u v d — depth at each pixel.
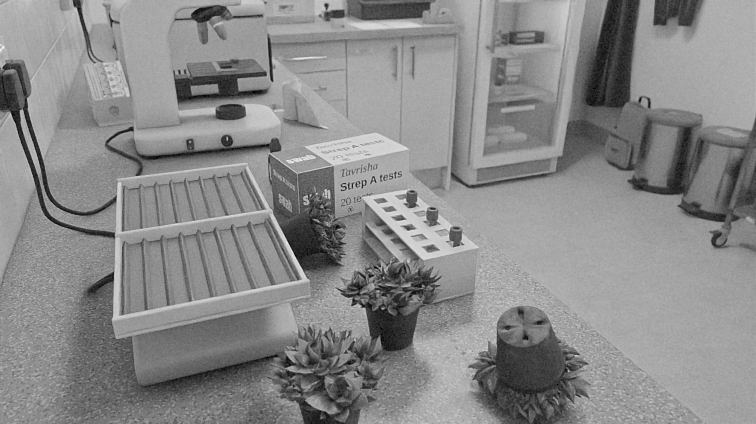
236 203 0.724
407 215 0.771
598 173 3.541
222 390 0.565
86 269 0.765
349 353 0.504
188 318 0.506
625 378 0.584
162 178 0.774
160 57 1.110
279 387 0.472
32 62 1.174
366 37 2.706
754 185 3.039
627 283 2.422
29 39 1.181
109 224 0.883
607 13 3.600
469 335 0.645
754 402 1.808
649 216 3.003
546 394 0.529
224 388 0.567
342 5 3.206
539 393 0.527
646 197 3.221
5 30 0.985
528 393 0.527
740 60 3.007
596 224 2.915
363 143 0.957
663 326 2.157
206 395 0.558
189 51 1.478
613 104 3.730
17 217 0.868
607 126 3.966
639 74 3.640
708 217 2.961
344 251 0.765
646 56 3.568
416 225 0.745
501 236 2.792
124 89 1.342
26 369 0.590
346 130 1.314
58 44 1.571
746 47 2.967
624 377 0.586
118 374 0.584
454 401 0.554
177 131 1.137
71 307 0.687
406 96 2.949
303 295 0.542
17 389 0.564
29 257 0.792
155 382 0.561
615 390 0.569
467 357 0.611
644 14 3.534
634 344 2.061
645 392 0.567
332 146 0.942
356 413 0.498
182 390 0.564
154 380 0.559
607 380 0.581
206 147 1.154
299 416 0.535
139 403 0.548
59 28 1.639
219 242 0.623
